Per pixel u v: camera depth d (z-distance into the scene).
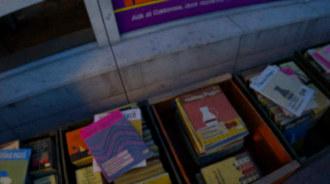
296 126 0.951
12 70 1.316
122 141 0.861
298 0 1.774
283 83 1.027
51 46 1.509
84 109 1.517
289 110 0.919
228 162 0.852
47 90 1.251
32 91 1.212
